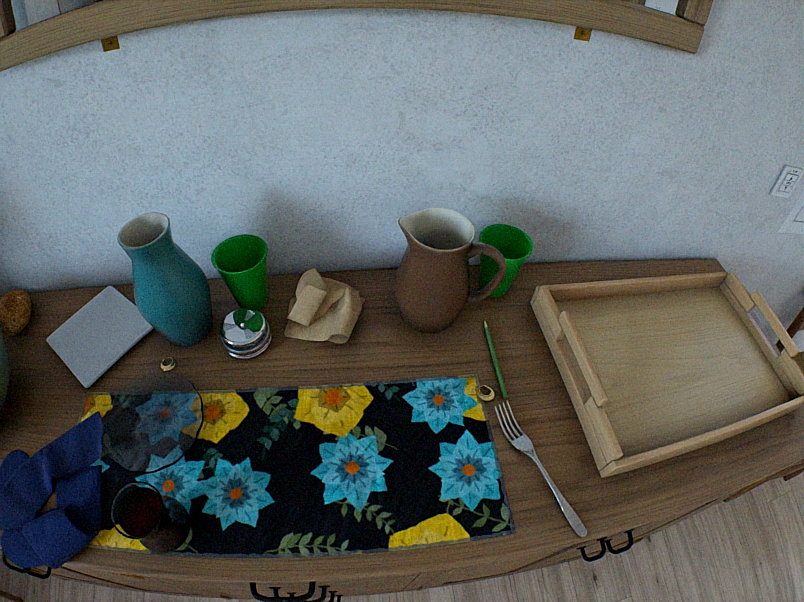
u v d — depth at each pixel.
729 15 0.424
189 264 0.537
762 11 0.407
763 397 0.565
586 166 0.629
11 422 0.485
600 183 0.657
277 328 0.637
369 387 0.577
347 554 0.429
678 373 0.598
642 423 0.540
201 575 0.398
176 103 0.481
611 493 0.481
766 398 0.563
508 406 0.547
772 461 0.495
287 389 0.567
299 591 0.752
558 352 0.604
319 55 0.465
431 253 0.522
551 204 0.683
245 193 0.603
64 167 0.511
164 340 0.609
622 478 0.494
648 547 1.168
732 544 1.135
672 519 0.757
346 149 0.571
